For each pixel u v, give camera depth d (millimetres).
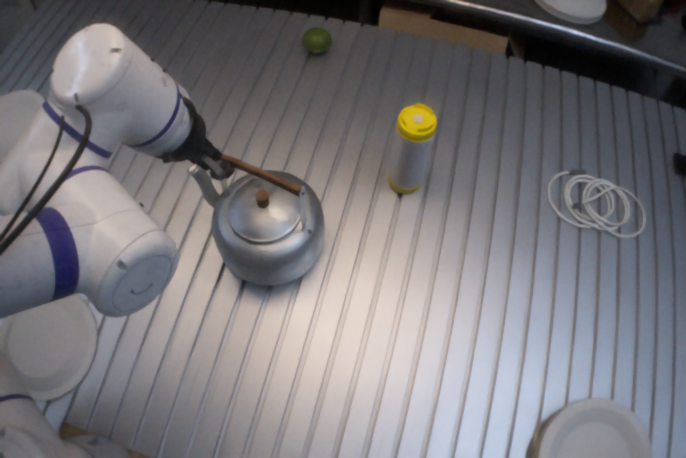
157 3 1315
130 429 813
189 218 1005
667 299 944
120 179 1044
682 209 1045
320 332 907
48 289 399
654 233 1026
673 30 1277
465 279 959
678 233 1016
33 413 603
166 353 891
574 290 964
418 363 884
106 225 442
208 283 943
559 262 978
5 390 592
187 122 604
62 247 406
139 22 1277
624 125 1151
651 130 1149
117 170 1054
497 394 859
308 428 829
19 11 1610
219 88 1163
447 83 1201
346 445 817
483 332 912
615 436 798
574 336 910
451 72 1202
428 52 1232
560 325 919
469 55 1250
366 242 990
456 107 1151
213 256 968
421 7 1398
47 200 355
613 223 1007
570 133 1130
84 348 869
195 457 798
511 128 1129
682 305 937
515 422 836
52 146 481
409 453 812
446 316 925
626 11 1297
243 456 814
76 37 485
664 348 896
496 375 876
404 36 1257
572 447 792
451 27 1368
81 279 428
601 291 951
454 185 1053
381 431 829
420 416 842
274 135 1107
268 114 1128
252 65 1198
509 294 946
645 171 1090
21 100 1138
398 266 968
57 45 1254
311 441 820
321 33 1172
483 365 884
